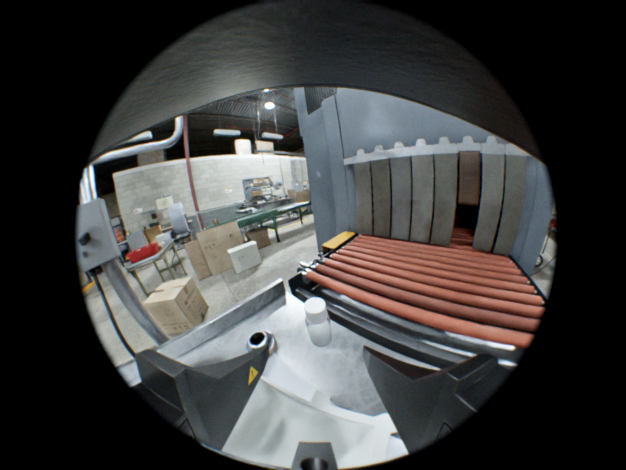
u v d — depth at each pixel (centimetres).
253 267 200.2
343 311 26.3
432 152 29.5
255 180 465.7
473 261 25.1
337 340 18.0
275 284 29.0
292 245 271.5
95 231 5.7
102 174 281.2
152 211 313.0
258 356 6.7
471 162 22.4
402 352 16.8
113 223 245.6
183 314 77.4
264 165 644.9
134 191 250.1
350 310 31.0
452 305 16.1
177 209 200.7
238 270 185.6
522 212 15.7
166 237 182.5
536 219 12.4
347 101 41.3
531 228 14.0
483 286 16.4
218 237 192.0
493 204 21.1
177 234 231.9
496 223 21.5
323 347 17.2
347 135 47.7
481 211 24.2
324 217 97.3
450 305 16.3
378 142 41.2
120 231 273.6
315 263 40.1
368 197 48.8
